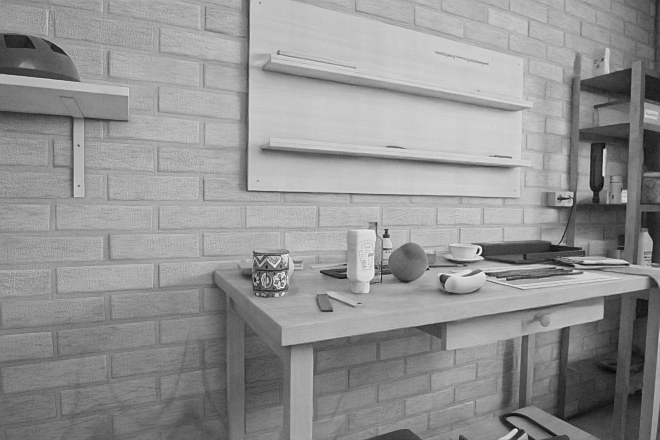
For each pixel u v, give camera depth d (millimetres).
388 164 1467
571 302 1099
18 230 1010
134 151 1119
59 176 1045
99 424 1113
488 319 960
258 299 874
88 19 1053
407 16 1494
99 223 1092
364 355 1487
